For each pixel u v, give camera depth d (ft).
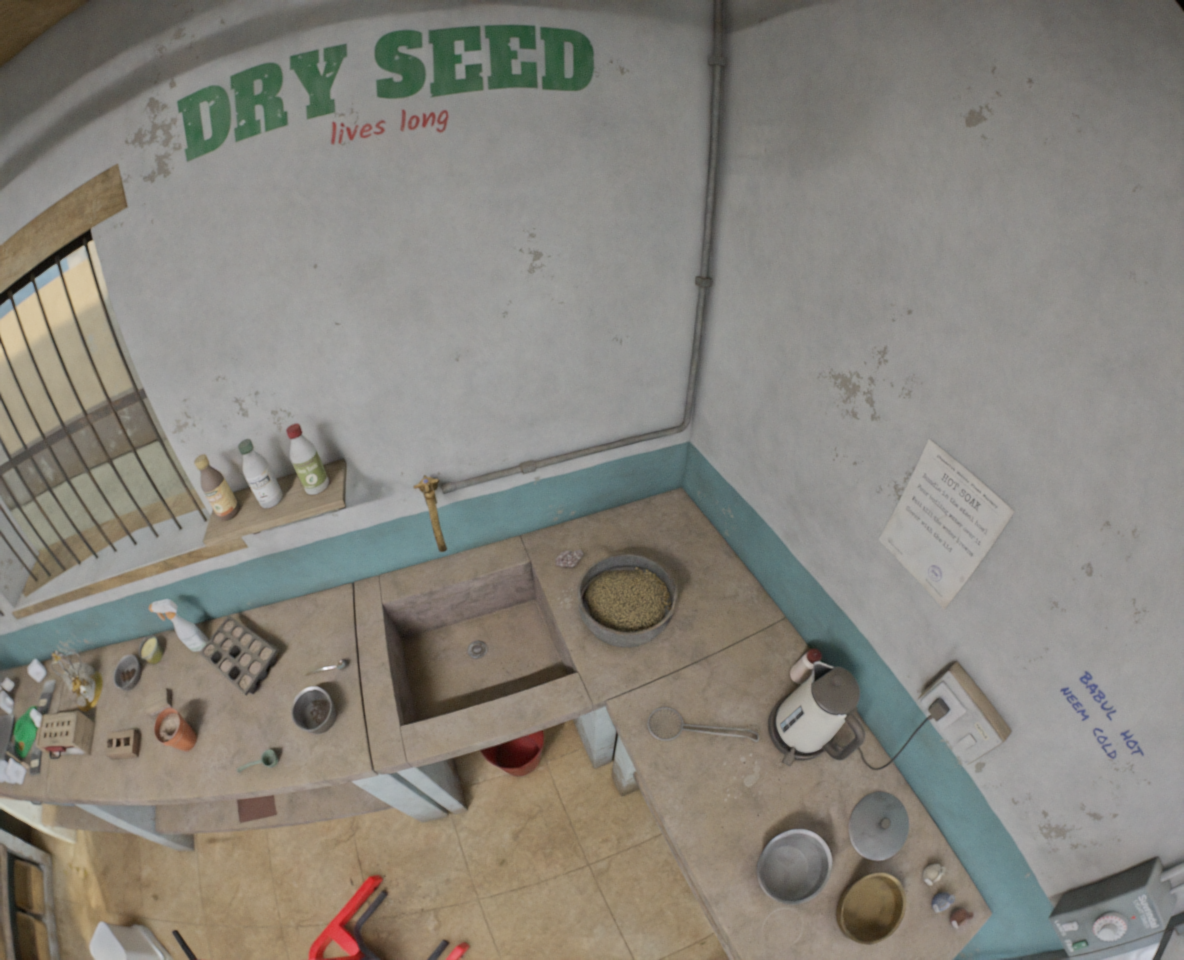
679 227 3.405
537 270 3.231
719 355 4.047
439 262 2.908
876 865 2.169
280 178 2.068
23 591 2.504
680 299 3.854
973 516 1.998
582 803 5.029
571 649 3.819
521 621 4.785
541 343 3.632
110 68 0.866
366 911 3.581
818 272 2.660
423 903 3.864
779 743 3.010
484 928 3.698
